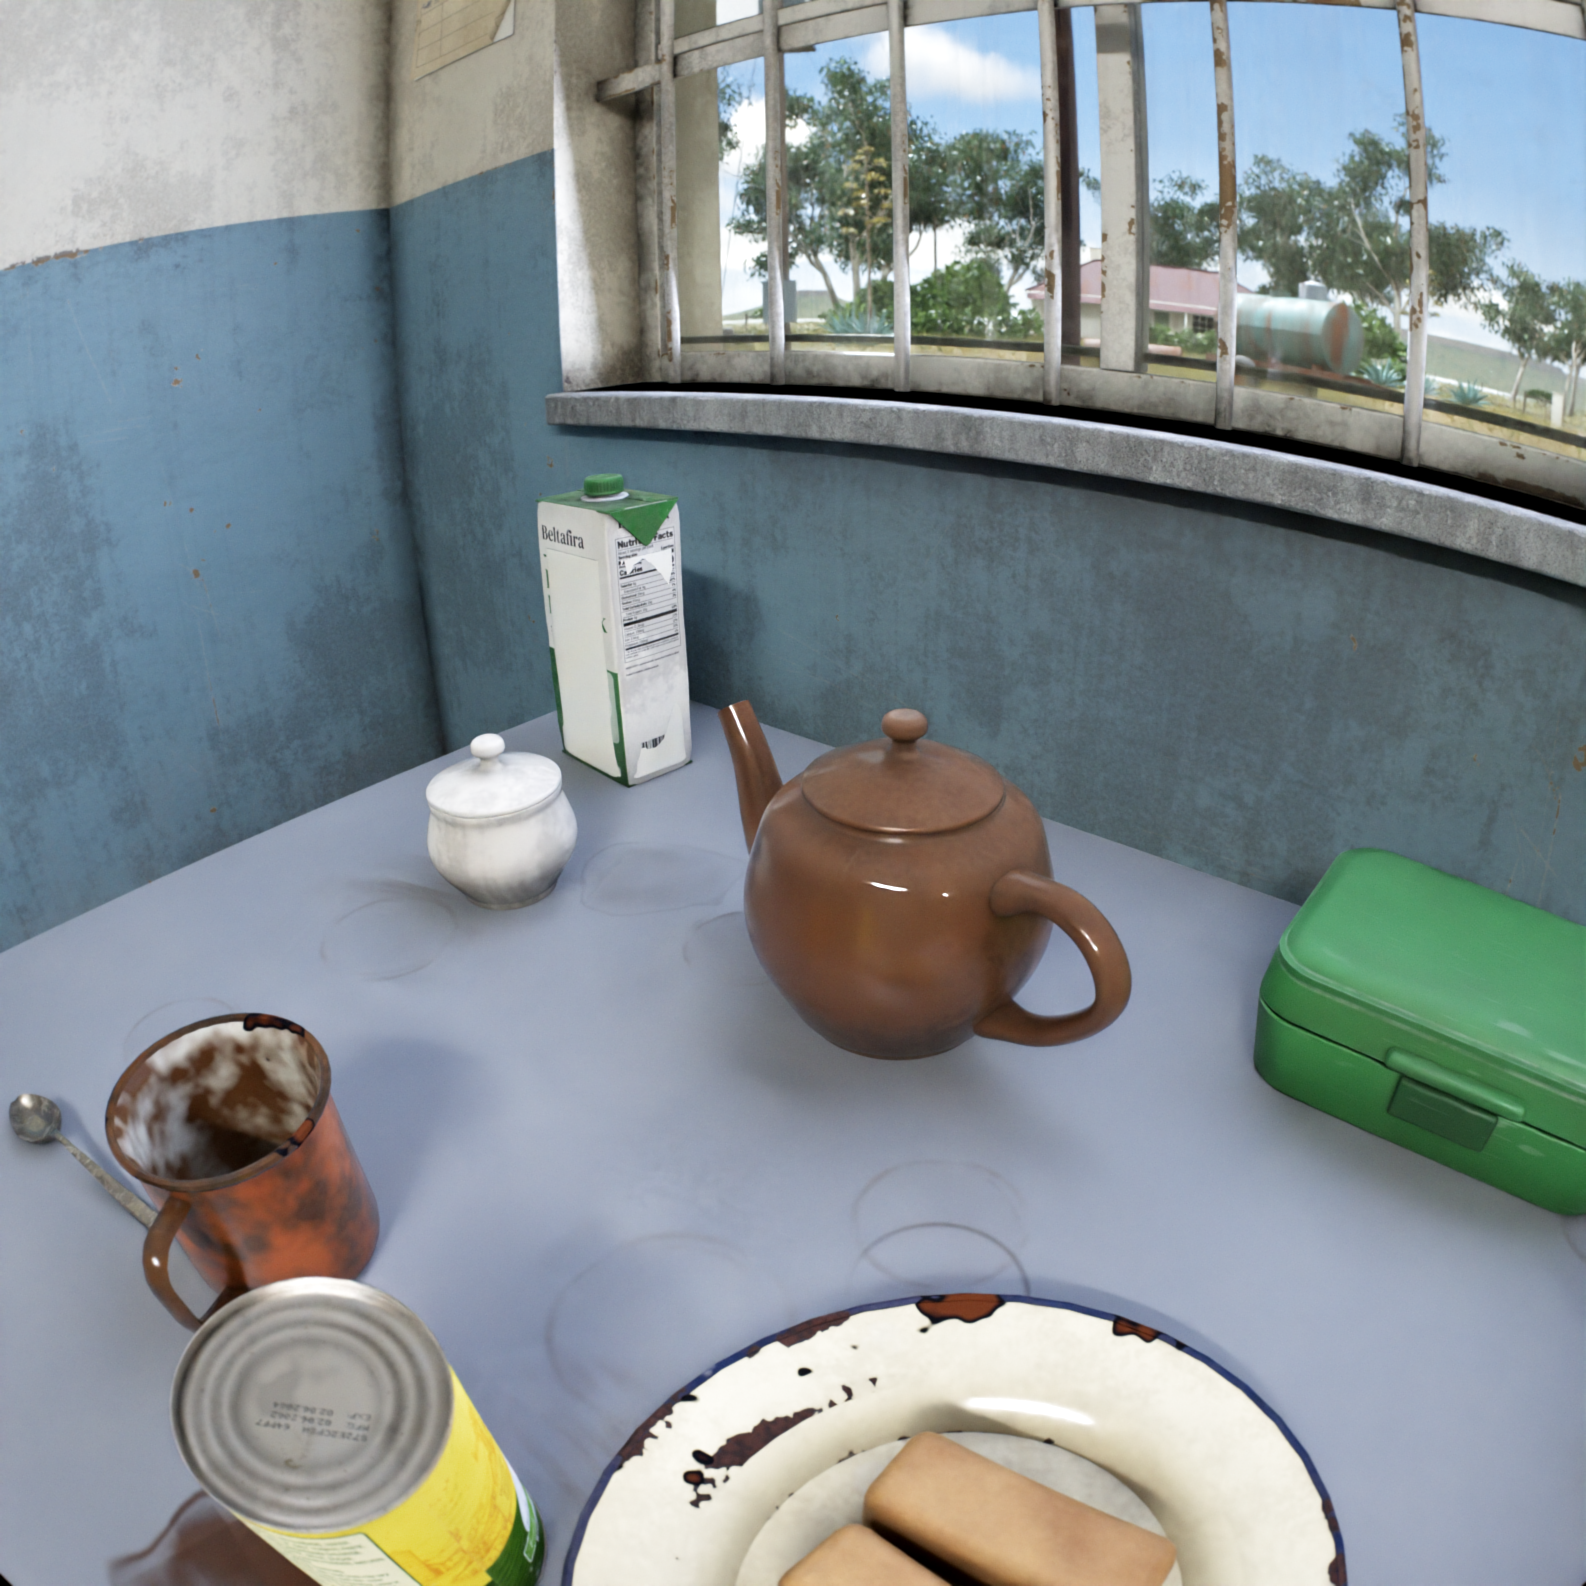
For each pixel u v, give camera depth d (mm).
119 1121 279
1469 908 389
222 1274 280
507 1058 437
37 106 601
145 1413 240
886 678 763
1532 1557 168
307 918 537
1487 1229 304
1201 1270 317
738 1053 443
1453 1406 236
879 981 386
